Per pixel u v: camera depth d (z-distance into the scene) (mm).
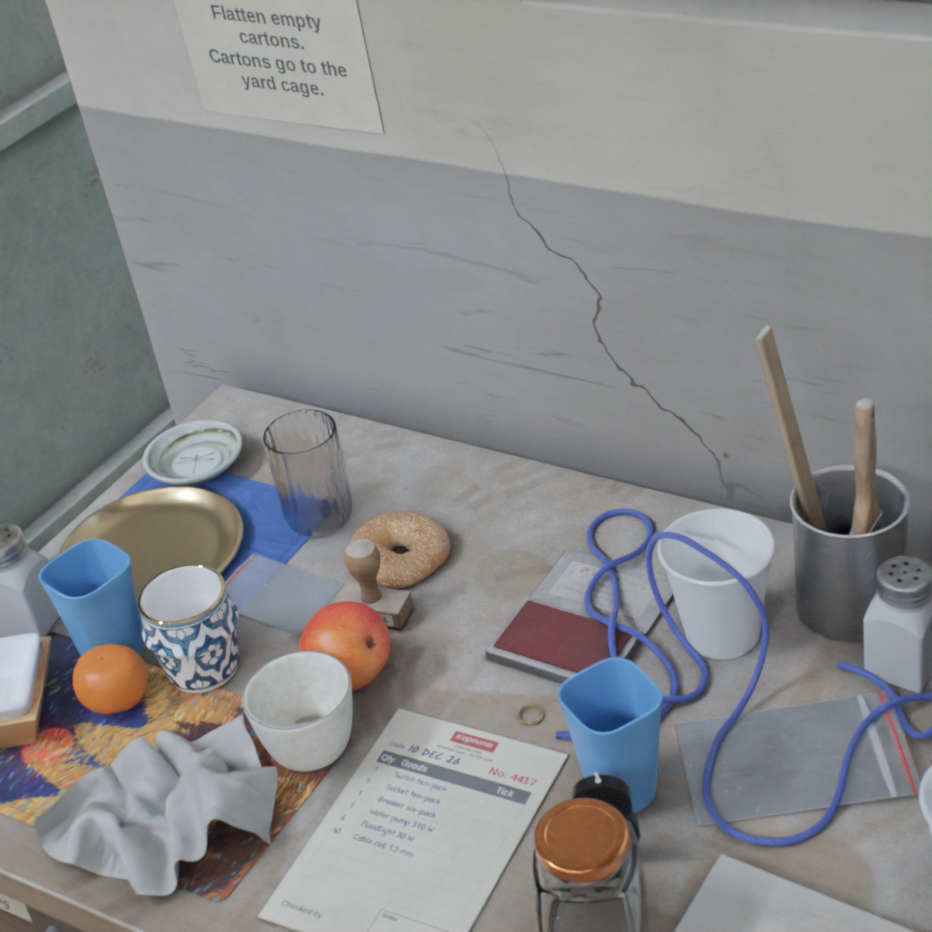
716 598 1324
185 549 1583
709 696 1347
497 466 1619
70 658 1488
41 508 3036
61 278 2952
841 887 1191
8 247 2839
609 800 1189
